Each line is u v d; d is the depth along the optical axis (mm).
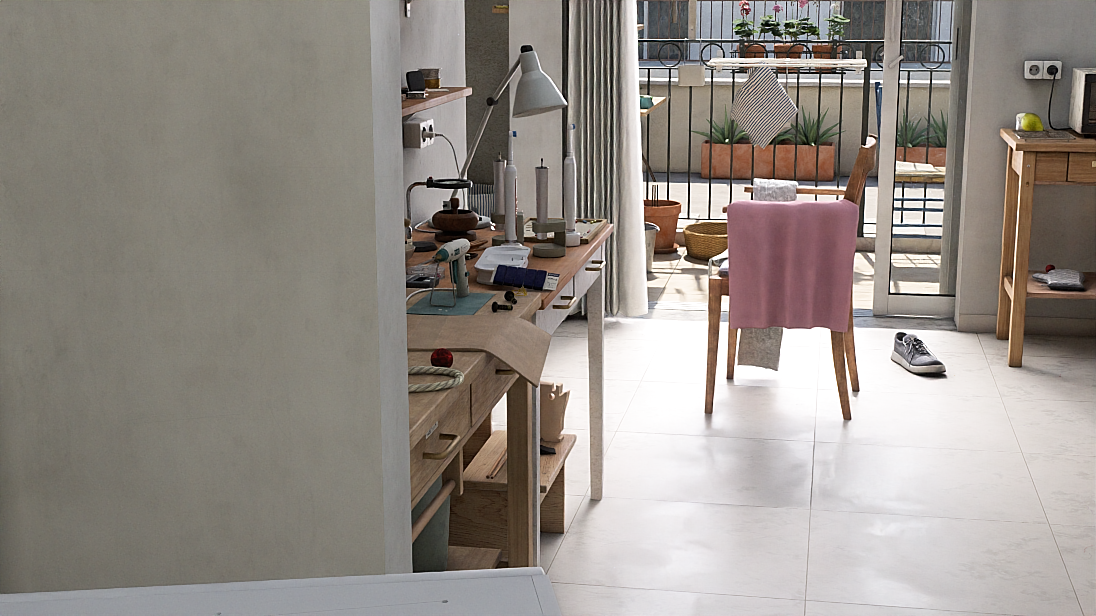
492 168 6453
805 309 4659
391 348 1858
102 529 1929
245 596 1371
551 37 5886
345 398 1828
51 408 1905
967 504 4001
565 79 5991
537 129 5974
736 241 4657
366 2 1719
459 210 3725
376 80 1756
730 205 4645
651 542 3739
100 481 1915
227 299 1829
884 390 5100
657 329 5986
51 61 1805
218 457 1877
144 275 1843
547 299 3043
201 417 1869
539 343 2680
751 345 5253
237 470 1876
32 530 1948
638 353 5607
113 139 1812
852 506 3988
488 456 3606
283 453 1859
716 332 4775
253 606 1350
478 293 2959
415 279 3125
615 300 6105
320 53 1742
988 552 3669
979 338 5824
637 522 3876
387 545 1873
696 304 6412
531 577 1413
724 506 3991
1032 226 5800
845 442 4534
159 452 1890
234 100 1773
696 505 3999
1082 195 5742
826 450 4458
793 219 4609
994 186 5794
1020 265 5318
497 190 3564
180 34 1768
